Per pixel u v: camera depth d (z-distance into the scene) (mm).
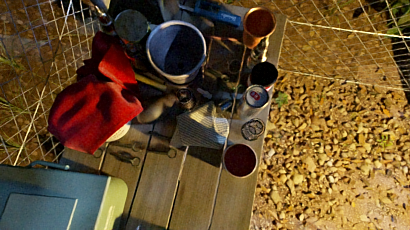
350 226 1395
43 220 426
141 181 635
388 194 1429
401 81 1547
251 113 566
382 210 1414
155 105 603
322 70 1432
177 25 597
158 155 647
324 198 1421
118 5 713
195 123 646
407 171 1446
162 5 625
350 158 1472
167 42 638
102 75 611
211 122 651
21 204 430
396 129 1503
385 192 1430
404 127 1512
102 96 555
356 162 1448
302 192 1429
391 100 1528
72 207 430
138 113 571
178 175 639
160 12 666
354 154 1475
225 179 639
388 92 1536
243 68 694
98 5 1102
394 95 1513
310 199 1429
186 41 642
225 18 697
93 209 434
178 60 677
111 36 639
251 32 708
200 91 671
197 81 685
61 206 430
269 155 1452
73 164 640
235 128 663
